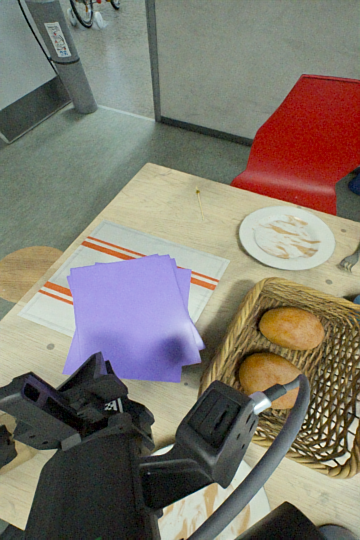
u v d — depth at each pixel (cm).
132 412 14.3
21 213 123.9
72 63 129.8
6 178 133.9
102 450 9.3
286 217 36.9
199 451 8.5
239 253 35.2
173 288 28.6
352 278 33.9
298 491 23.6
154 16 101.6
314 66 99.1
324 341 29.6
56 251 66.7
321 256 33.5
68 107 163.0
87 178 135.6
